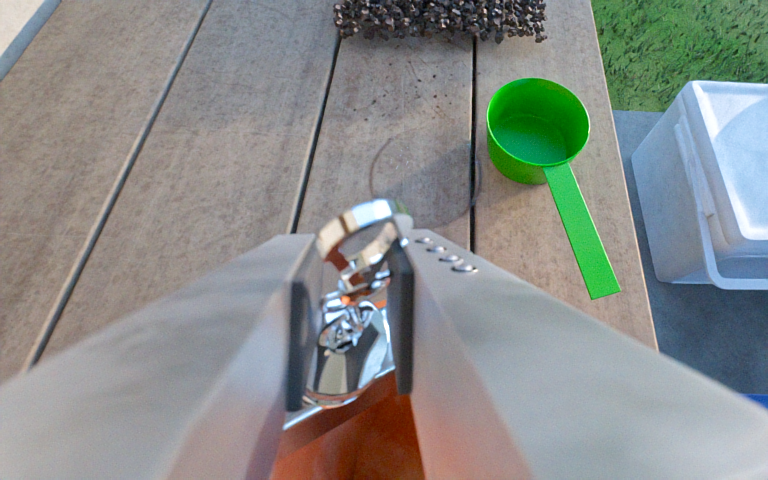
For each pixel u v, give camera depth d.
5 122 0.350
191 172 0.343
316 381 0.084
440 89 0.410
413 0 0.451
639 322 0.315
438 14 0.463
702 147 1.015
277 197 0.339
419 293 0.058
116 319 0.284
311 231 0.327
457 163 0.370
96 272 0.298
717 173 0.962
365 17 0.419
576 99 0.358
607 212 0.360
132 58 0.395
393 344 0.072
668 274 1.168
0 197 0.318
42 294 0.288
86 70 0.383
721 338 1.168
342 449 0.227
